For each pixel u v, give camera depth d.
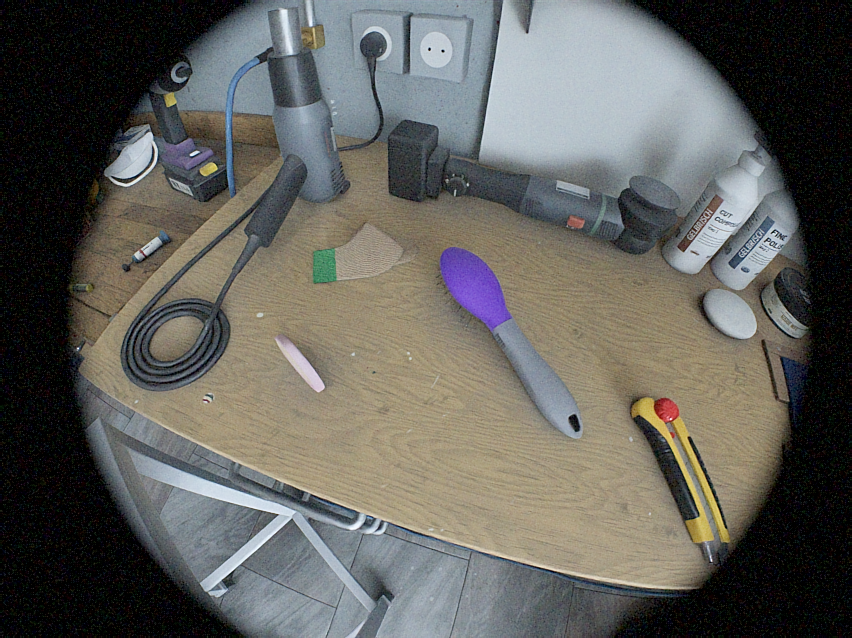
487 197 0.473
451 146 0.602
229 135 0.421
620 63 0.397
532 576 0.933
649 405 0.309
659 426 0.297
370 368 0.335
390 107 0.571
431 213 0.491
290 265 0.411
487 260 0.439
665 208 0.385
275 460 0.276
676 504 0.271
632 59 0.387
